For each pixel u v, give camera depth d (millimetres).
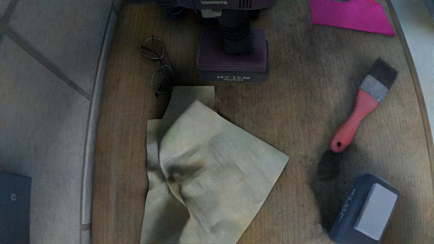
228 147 403
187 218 380
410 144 404
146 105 432
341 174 394
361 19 469
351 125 398
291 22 472
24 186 226
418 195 380
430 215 369
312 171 397
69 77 345
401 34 467
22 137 245
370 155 401
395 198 326
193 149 393
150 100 434
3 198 192
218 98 432
